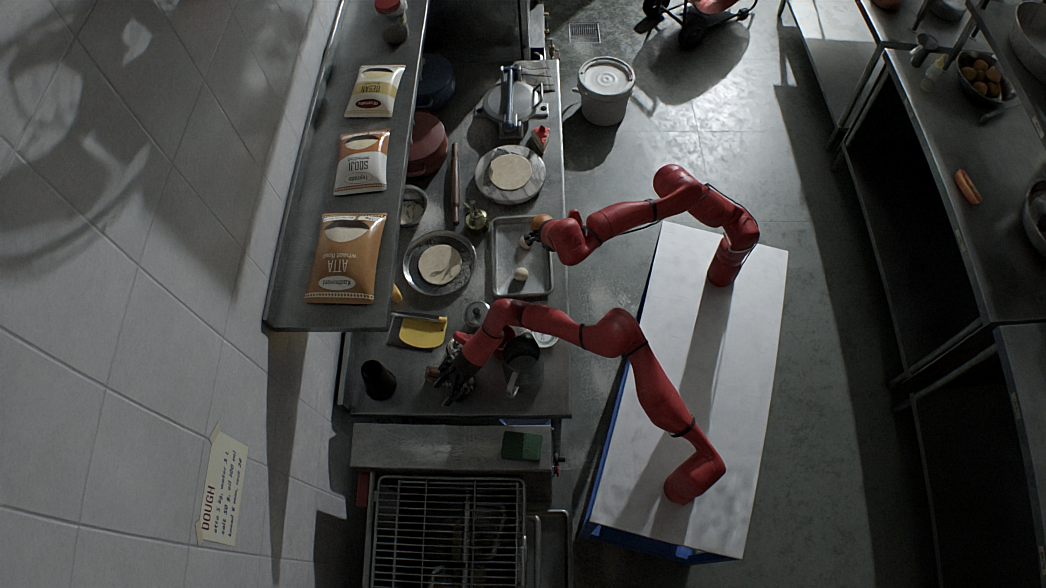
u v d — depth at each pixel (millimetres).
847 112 2890
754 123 3303
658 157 3232
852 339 2678
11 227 612
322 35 1683
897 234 2670
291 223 1460
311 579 1493
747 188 3104
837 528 2298
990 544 1979
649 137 3298
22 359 625
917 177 2811
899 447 2422
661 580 2283
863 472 2393
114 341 812
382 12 1643
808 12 3419
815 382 2602
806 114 3315
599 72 3227
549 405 1791
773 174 3134
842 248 2901
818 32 3331
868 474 2386
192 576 956
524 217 2069
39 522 621
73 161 723
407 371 1871
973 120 2180
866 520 2297
